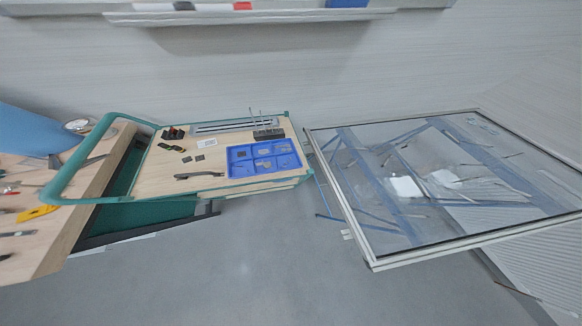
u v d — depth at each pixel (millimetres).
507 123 704
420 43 415
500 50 491
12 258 275
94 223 406
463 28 392
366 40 380
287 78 460
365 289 842
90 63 328
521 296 801
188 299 810
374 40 384
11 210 328
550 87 579
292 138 525
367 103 679
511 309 798
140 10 242
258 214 1092
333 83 515
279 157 467
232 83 444
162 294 822
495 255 815
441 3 317
